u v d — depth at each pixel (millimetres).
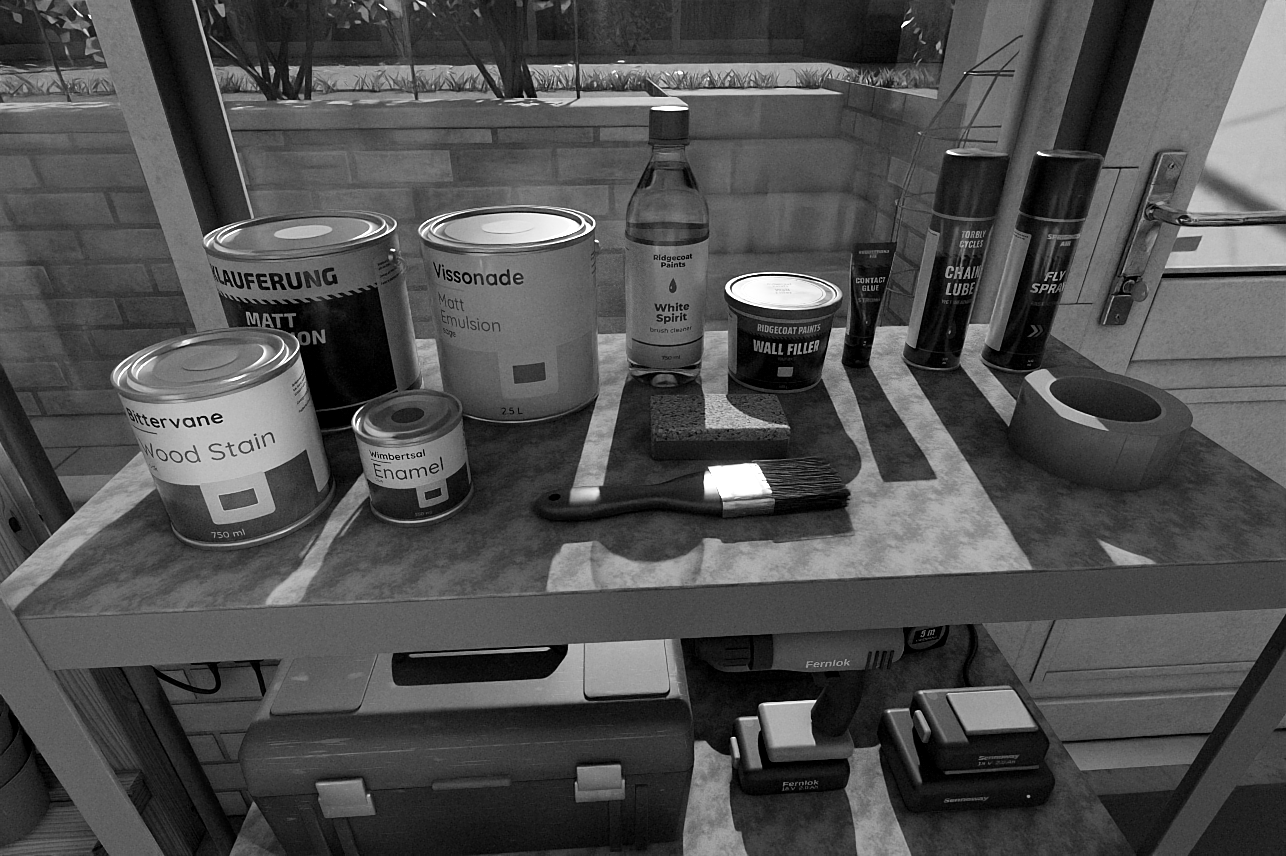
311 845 651
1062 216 617
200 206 672
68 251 2209
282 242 552
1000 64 2121
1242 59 744
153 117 695
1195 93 758
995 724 695
